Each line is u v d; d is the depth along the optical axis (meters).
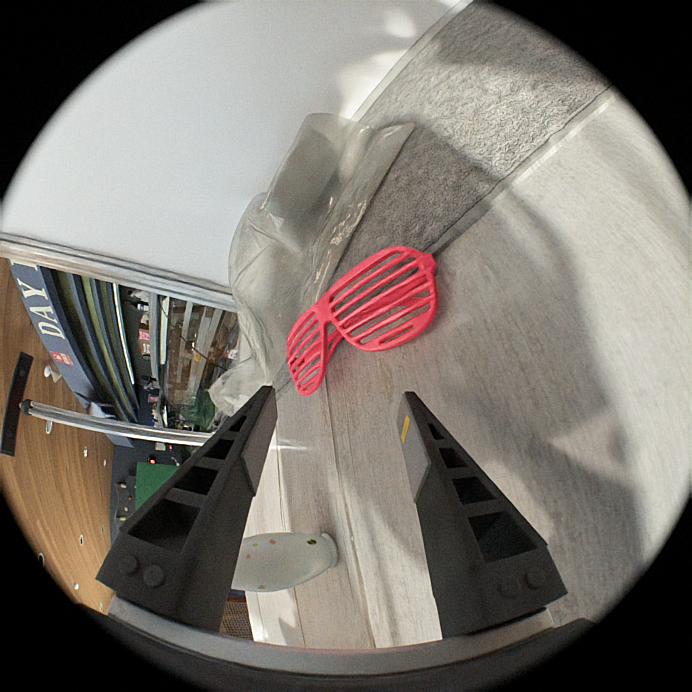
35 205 0.234
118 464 5.218
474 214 0.114
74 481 2.403
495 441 0.092
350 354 0.189
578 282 0.073
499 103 0.100
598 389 0.063
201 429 2.742
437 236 0.134
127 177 0.294
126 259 0.433
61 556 1.387
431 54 0.162
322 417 0.204
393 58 0.225
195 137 0.283
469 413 0.105
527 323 0.090
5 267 0.779
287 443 0.250
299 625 0.167
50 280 1.163
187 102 0.231
